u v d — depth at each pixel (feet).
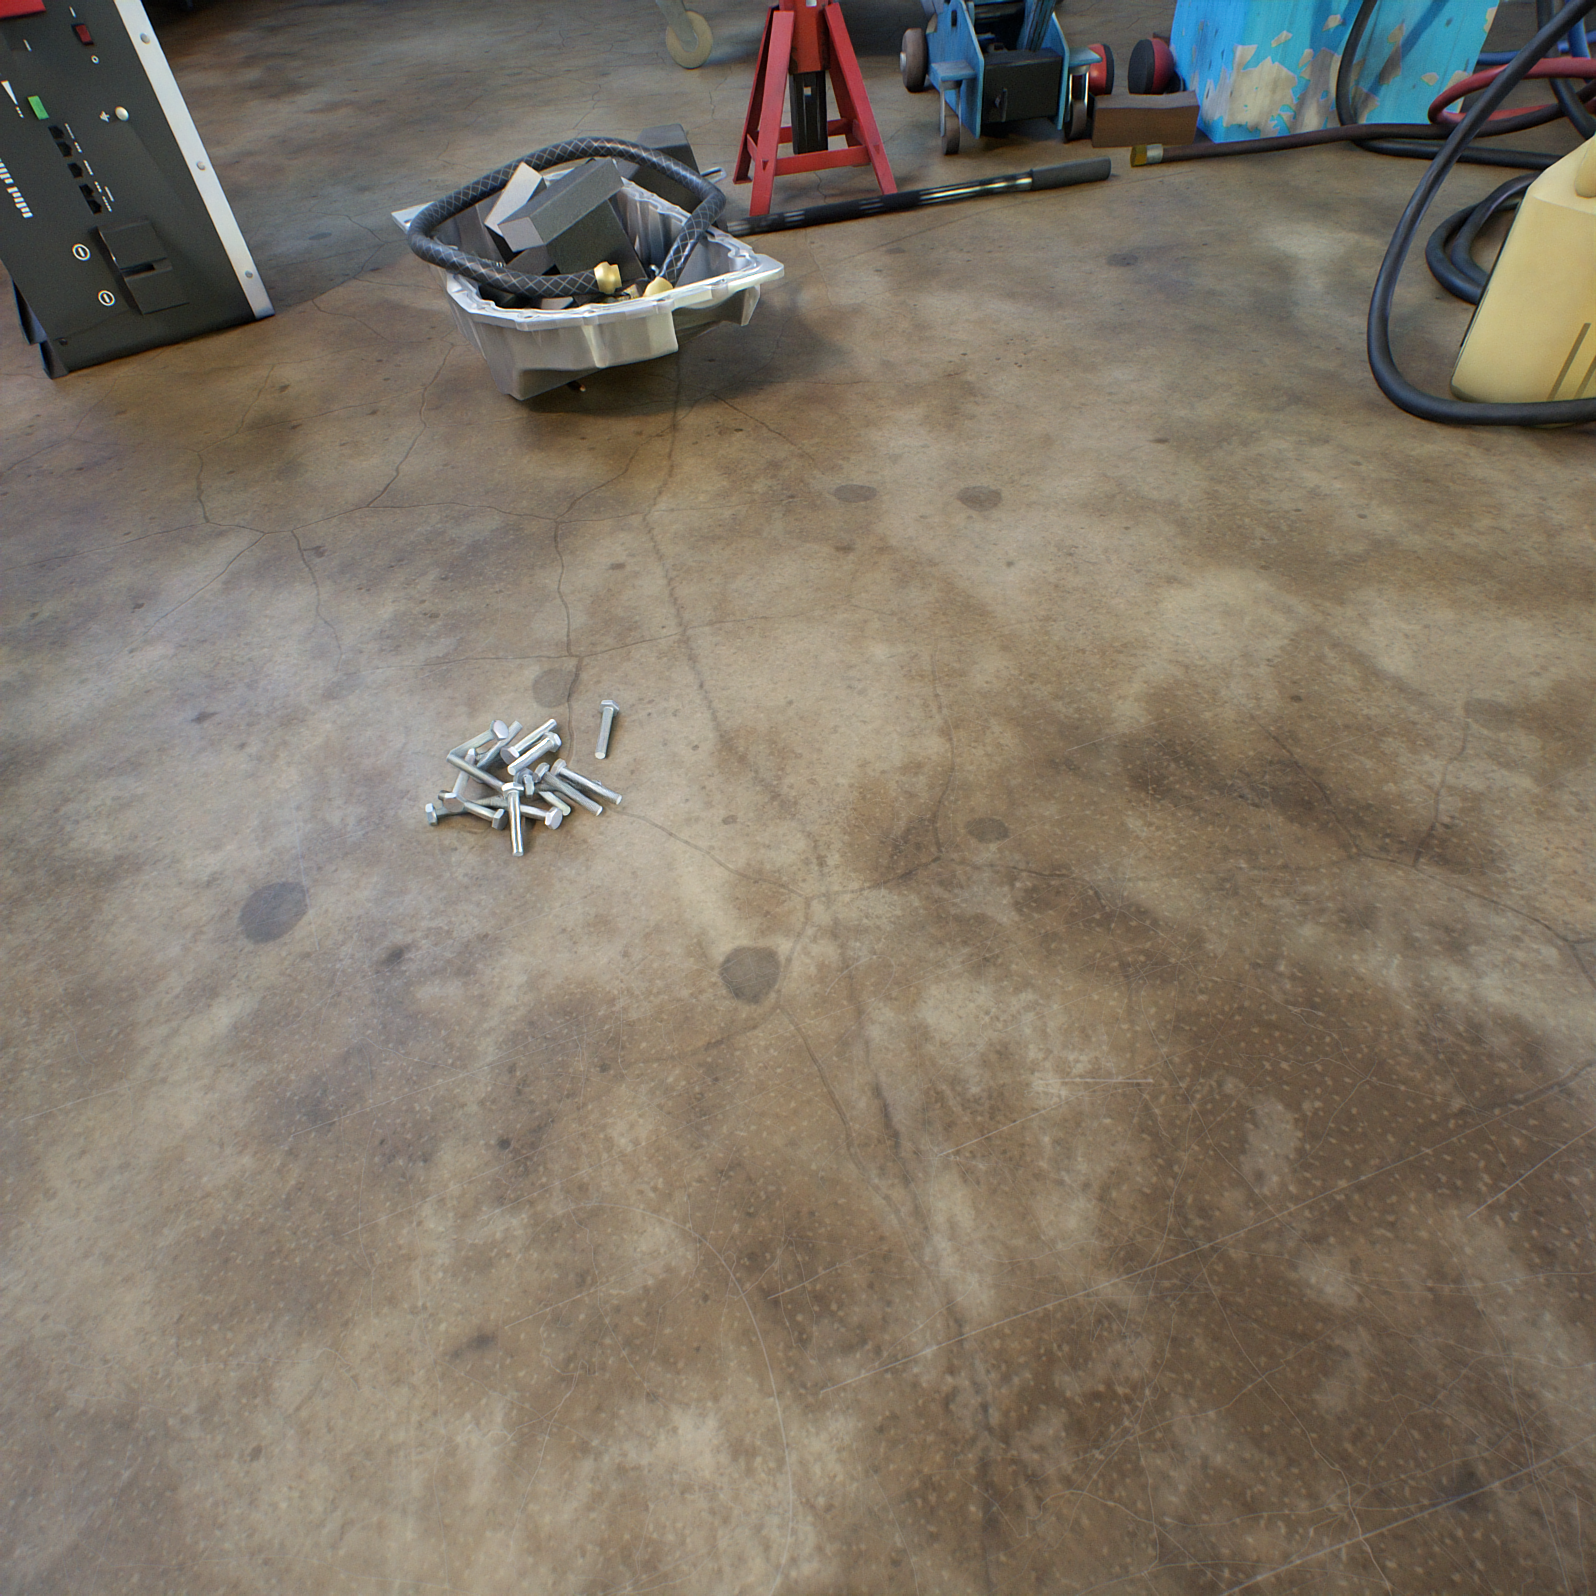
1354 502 2.295
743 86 5.690
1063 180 3.960
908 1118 1.358
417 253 2.889
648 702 2.007
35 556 2.617
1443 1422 1.073
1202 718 1.847
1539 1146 1.265
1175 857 1.629
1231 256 3.366
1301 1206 1.238
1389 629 1.978
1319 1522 1.023
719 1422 1.127
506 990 1.554
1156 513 2.330
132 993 1.608
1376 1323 1.143
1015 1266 1.216
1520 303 2.332
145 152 3.240
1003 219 3.802
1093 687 1.930
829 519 2.427
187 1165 1.394
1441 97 3.659
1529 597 2.011
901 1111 1.365
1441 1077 1.338
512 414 2.976
